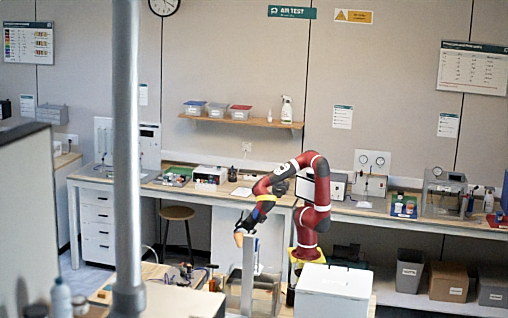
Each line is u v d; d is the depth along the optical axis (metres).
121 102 2.181
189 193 5.085
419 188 5.273
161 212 5.454
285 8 5.210
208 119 5.408
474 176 5.181
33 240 2.003
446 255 5.420
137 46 2.154
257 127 5.549
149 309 2.441
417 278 5.011
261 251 5.167
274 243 5.120
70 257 5.834
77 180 5.321
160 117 5.756
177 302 2.509
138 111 2.229
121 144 2.223
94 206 5.434
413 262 5.258
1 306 1.844
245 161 5.601
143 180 5.299
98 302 3.488
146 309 2.440
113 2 2.102
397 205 4.746
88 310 2.098
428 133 5.188
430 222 4.653
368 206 4.894
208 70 5.524
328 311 3.311
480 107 5.023
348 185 5.448
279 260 5.149
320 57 5.251
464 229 4.612
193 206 5.907
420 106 5.147
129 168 2.251
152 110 5.756
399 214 4.727
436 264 5.168
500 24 4.810
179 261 5.890
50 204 2.091
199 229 5.954
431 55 5.017
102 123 5.600
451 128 5.124
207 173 5.263
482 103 5.010
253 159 5.636
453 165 5.203
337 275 3.485
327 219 3.976
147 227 5.840
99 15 5.642
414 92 5.130
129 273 2.365
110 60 5.731
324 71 5.273
